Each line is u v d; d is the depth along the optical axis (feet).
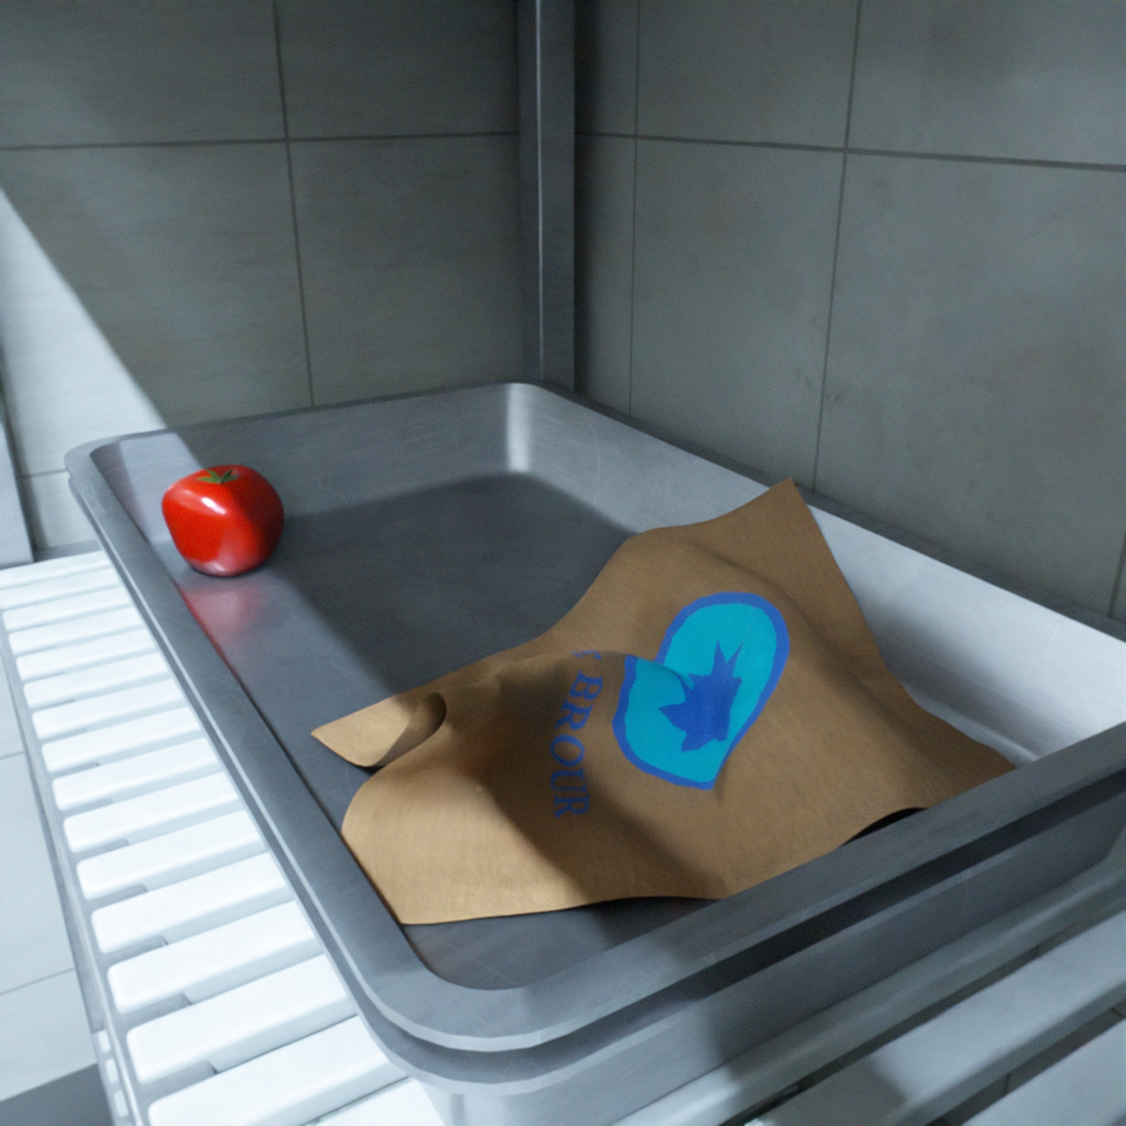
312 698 1.662
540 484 2.526
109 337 2.348
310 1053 1.116
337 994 1.192
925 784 1.303
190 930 1.312
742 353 2.307
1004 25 1.635
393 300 2.646
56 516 2.419
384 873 1.262
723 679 1.583
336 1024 1.205
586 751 1.491
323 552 2.178
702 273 2.365
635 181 2.503
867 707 1.423
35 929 2.734
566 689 1.480
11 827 2.611
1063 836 1.245
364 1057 1.111
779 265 2.155
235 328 2.477
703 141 2.273
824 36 1.936
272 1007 1.172
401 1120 1.044
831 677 1.441
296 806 1.067
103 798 1.537
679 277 2.437
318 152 2.437
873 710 1.430
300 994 1.189
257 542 2.046
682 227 2.391
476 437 2.545
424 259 2.650
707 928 0.910
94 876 1.367
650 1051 0.987
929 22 1.745
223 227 2.389
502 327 2.822
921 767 1.340
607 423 2.298
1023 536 1.796
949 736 1.528
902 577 1.659
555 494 2.468
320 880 0.968
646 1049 0.981
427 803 1.354
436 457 2.504
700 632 1.659
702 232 2.337
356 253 2.560
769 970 0.936
